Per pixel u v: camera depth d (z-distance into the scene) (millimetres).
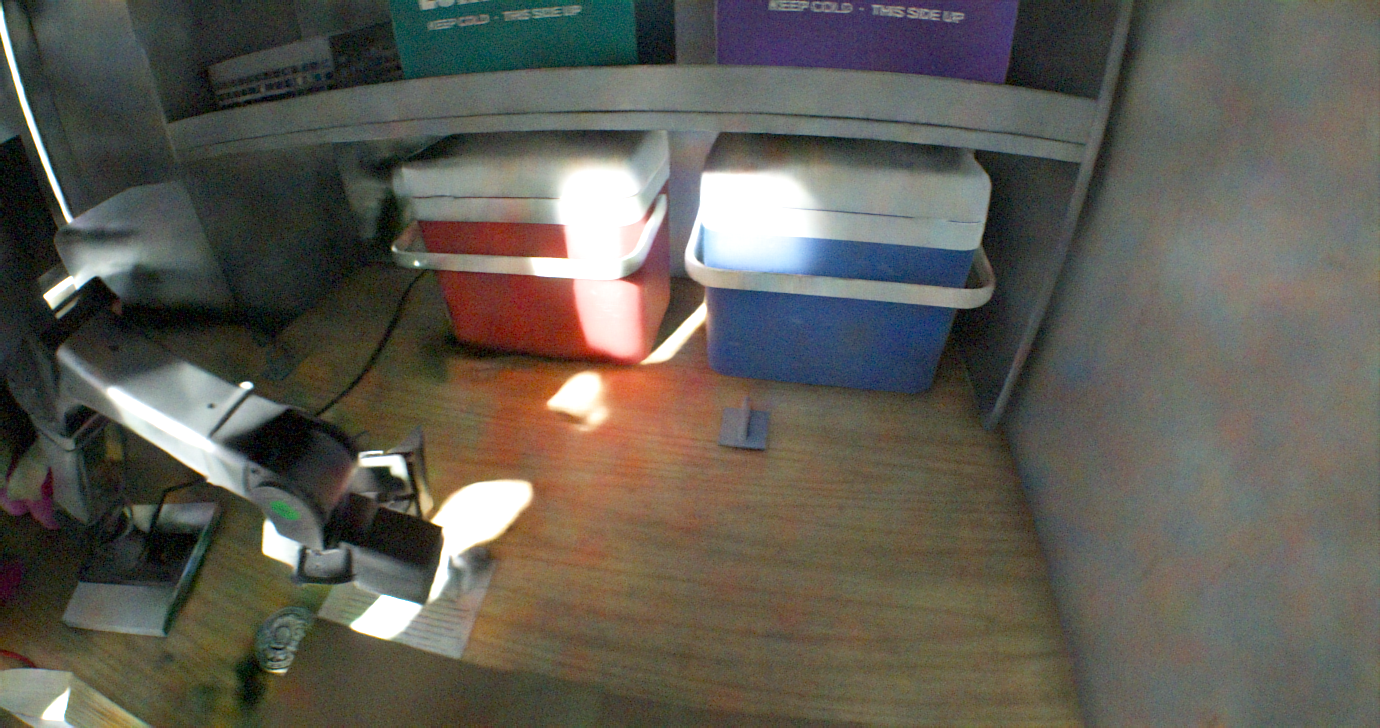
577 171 649
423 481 509
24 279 666
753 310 719
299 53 632
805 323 715
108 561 454
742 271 620
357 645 251
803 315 708
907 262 632
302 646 247
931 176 573
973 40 481
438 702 230
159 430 289
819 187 602
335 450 345
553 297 772
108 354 283
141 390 288
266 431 322
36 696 226
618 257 711
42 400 276
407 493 475
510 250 736
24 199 1038
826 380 766
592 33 555
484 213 706
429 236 749
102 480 405
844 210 610
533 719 224
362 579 375
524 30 564
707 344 802
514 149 694
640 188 681
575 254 720
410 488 491
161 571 488
